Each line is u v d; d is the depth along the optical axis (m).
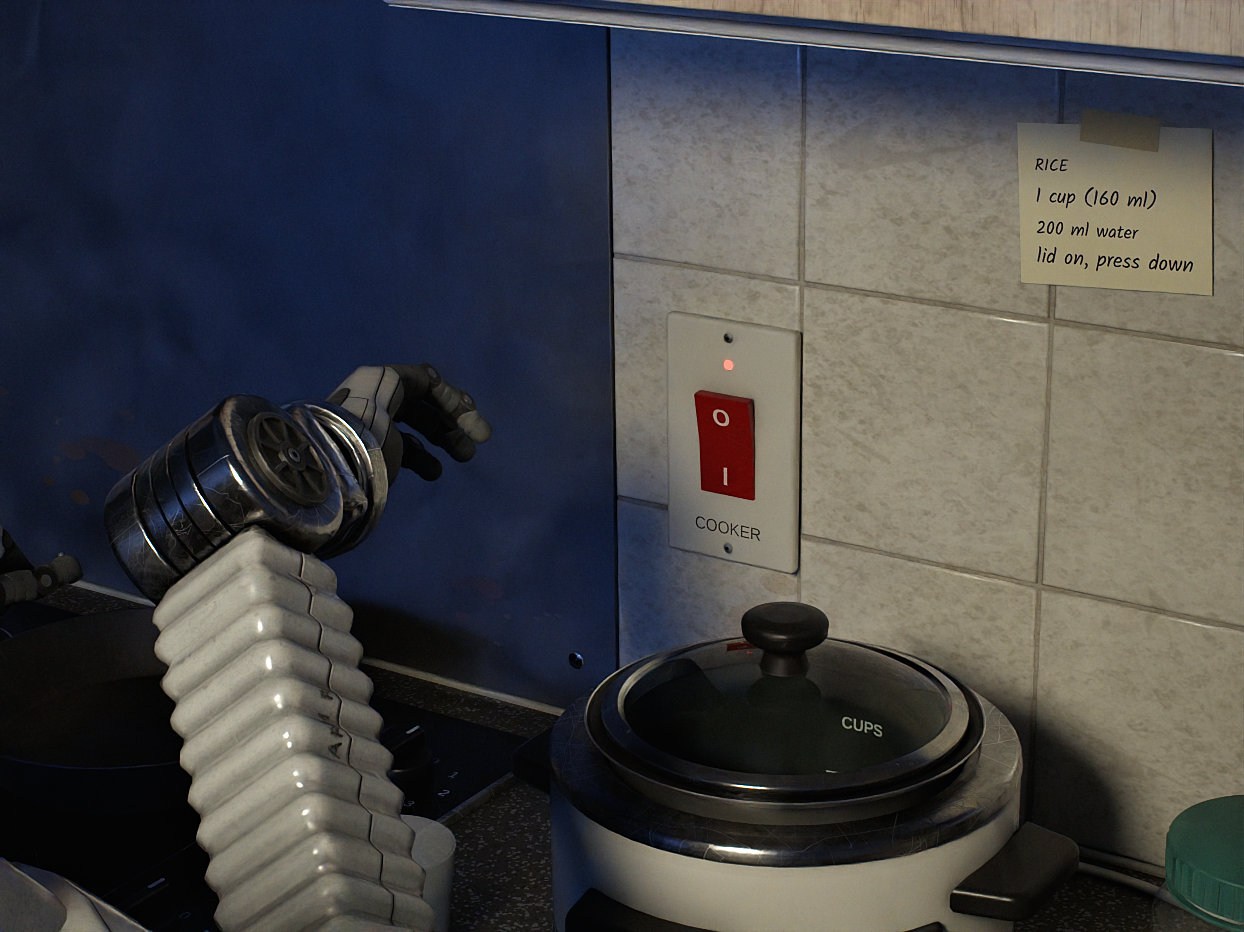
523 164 1.483
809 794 1.107
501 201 1.500
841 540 1.437
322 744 0.864
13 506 1.823
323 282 1.596
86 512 1.782
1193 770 1.354
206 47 1.593
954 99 1.318
